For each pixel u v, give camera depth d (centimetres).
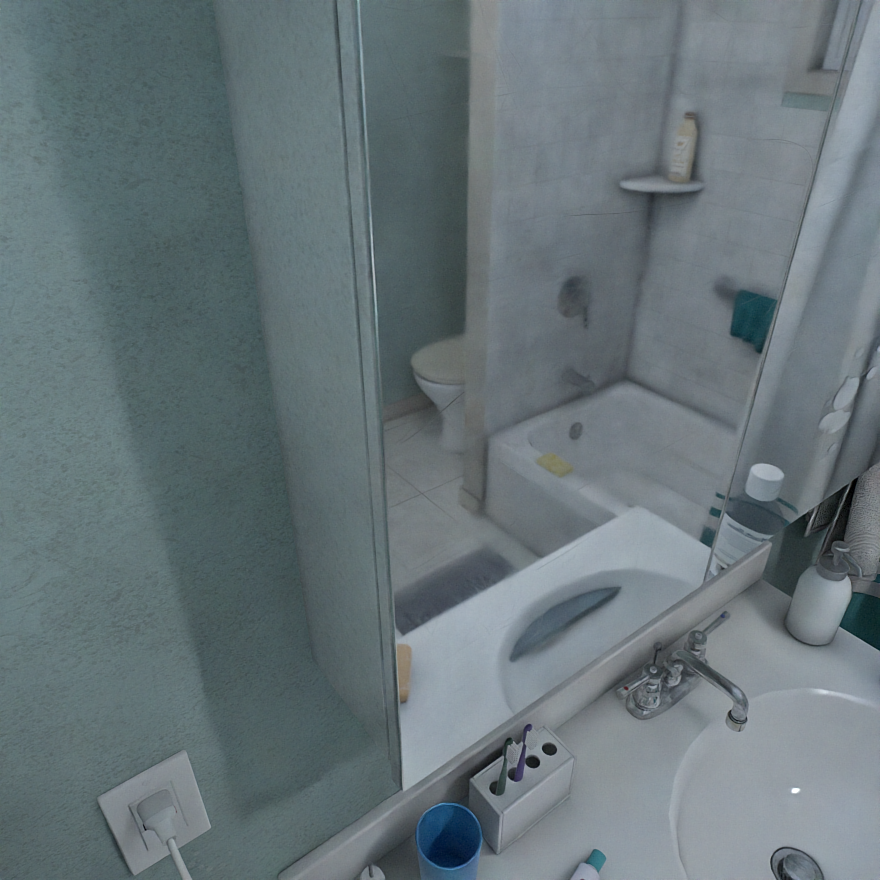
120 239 37.9
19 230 34.9
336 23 27.6
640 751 93.8
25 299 36.4
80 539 44.0
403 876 80.5
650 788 89.3
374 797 78.7
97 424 41.5
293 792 69.1
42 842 52.6
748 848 96.0
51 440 40.2
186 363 43.2
